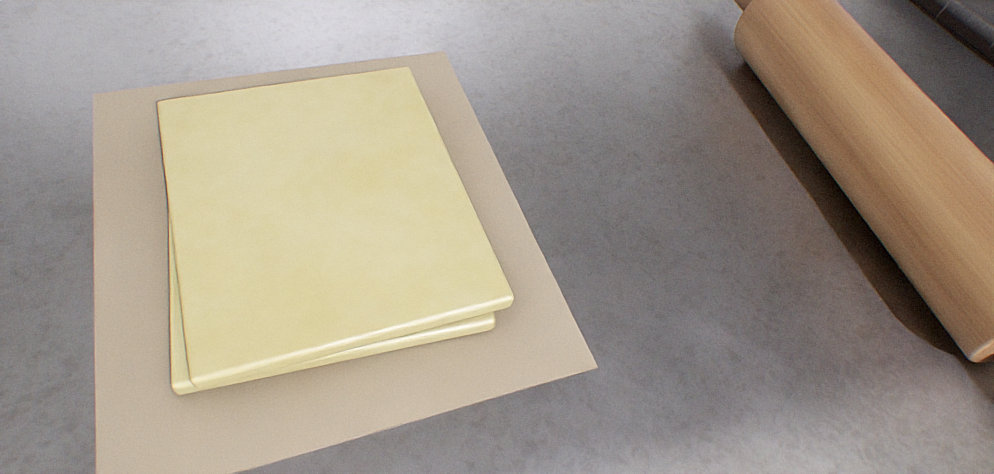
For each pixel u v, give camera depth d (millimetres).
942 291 353
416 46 484
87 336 318
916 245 365
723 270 387
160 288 338
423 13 510
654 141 450
